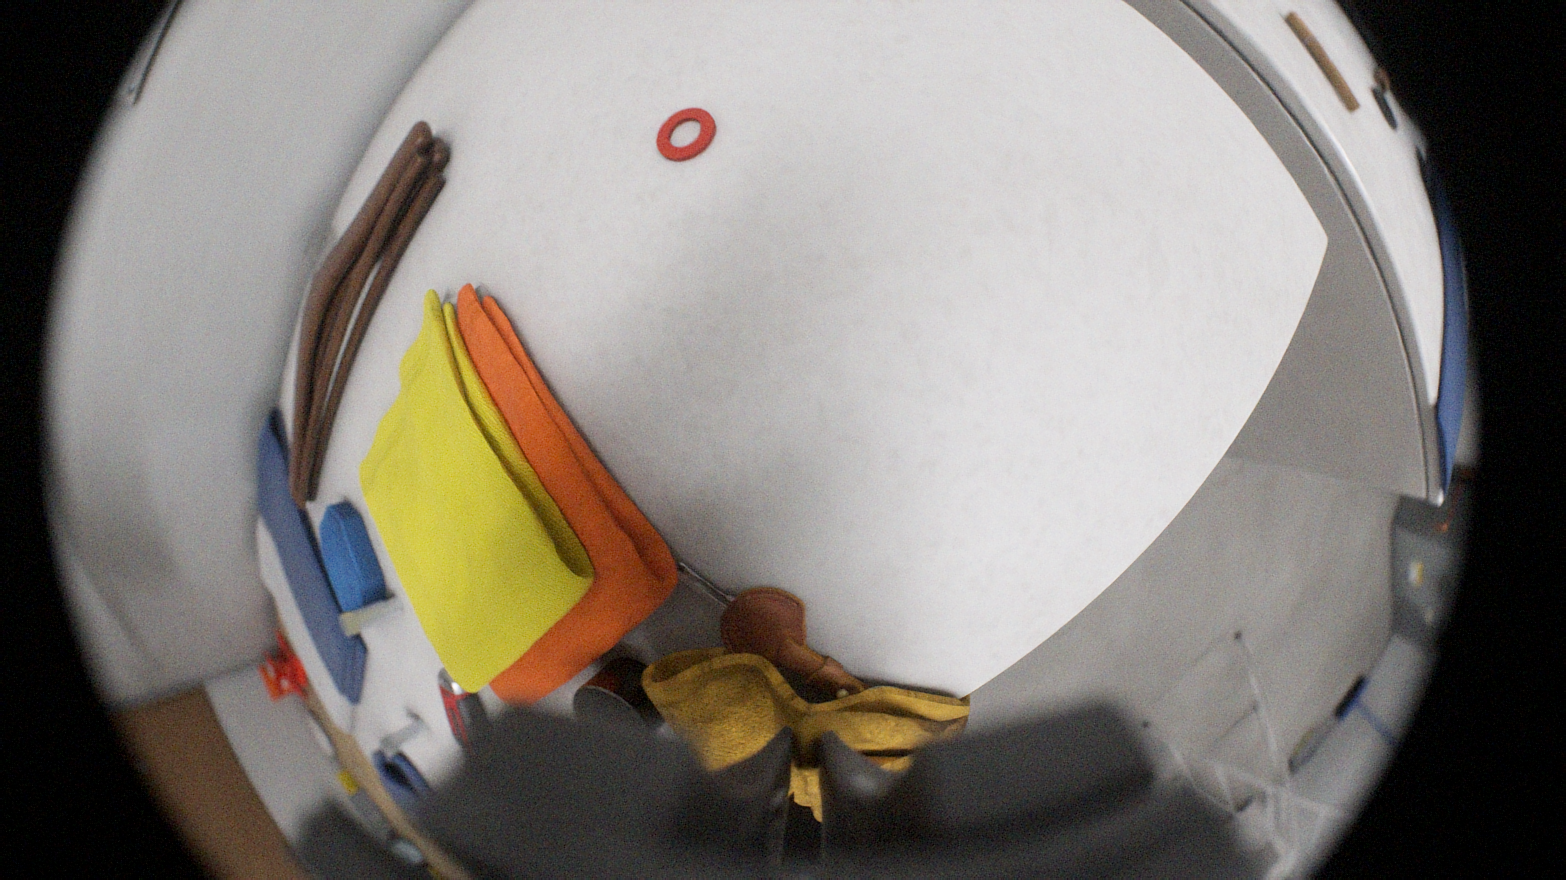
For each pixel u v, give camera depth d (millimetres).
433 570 177
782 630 143
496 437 159
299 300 288
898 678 135
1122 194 106
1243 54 62
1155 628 783
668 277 154
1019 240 120
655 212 155
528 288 174
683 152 148
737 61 143
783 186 141
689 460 154
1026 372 121
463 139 193
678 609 158
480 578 162
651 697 133
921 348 131
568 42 170
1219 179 89
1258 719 564
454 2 195
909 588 134
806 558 144
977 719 937
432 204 201
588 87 165
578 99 166
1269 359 87
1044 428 120
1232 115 79
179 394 169
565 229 168
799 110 138
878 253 133
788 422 144
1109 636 829
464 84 197
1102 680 828
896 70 126
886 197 131
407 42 195
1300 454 178
